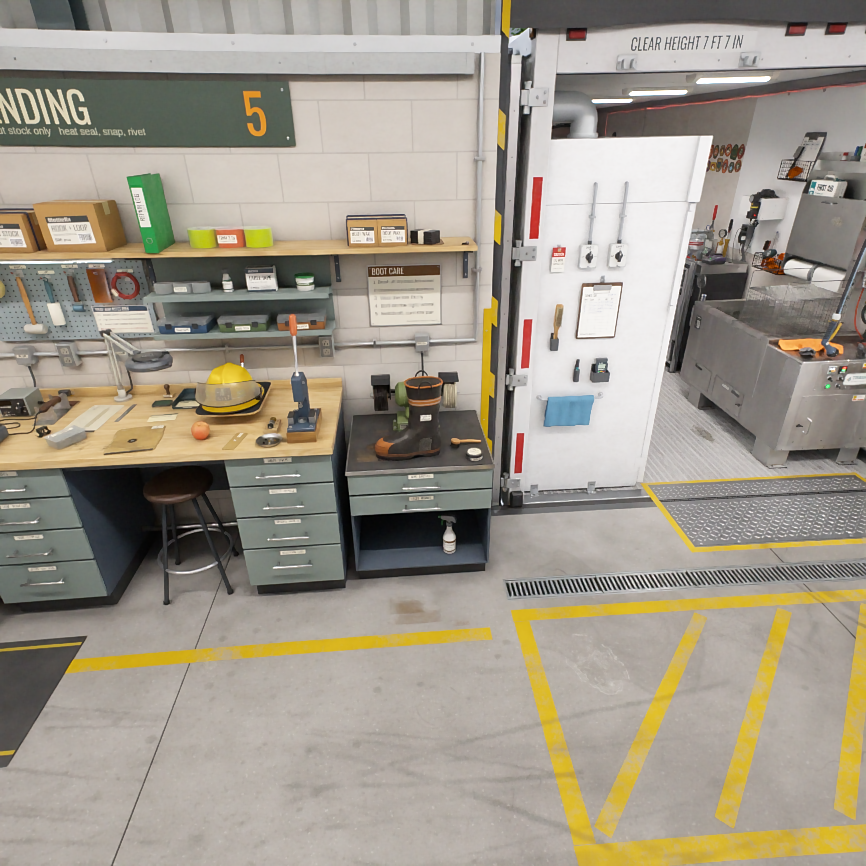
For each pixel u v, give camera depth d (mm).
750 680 2445
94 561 2678
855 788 2055
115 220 2539
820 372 3611
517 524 3424
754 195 4655
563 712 2313
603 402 3449
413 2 2448
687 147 2825
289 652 2594
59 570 2682
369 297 2866
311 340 2951
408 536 3170
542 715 2301
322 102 2468
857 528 3358
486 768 2114
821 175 4229
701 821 1955
